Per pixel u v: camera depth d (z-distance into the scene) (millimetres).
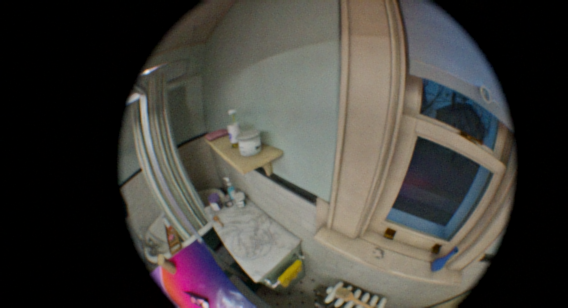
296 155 457
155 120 353
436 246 297
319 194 468
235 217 766
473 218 183
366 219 395
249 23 316
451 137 204
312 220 541
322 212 478
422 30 108
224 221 718
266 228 731
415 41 138
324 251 612
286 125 429
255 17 286
